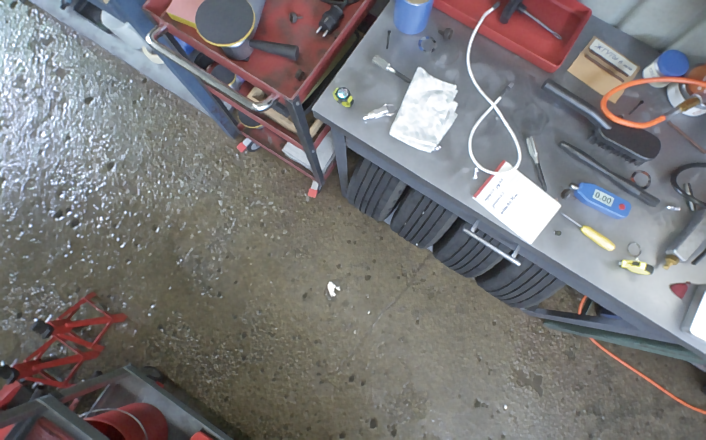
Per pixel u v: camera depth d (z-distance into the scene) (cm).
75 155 164.6
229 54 83.3
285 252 158.5
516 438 146.8
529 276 107.1
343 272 157.4
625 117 79.2
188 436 132.1
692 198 71.6
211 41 75.4
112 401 133.8
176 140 166.6
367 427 146.6
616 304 75.5
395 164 78.7
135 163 164.4
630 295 72.5
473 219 87.2
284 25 88.7
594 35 82.6
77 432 98.6
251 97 110.4
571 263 73.4
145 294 154.5
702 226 72.5
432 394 149.2
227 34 75.8
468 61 80.2
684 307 72.2
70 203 160.7
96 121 167.7
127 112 168.7
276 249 158.7
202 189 162.8
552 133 78.3
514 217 73.9
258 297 154.9
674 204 75.9
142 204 161.2
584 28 82.9
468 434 146.8
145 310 153.6
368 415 147.5
